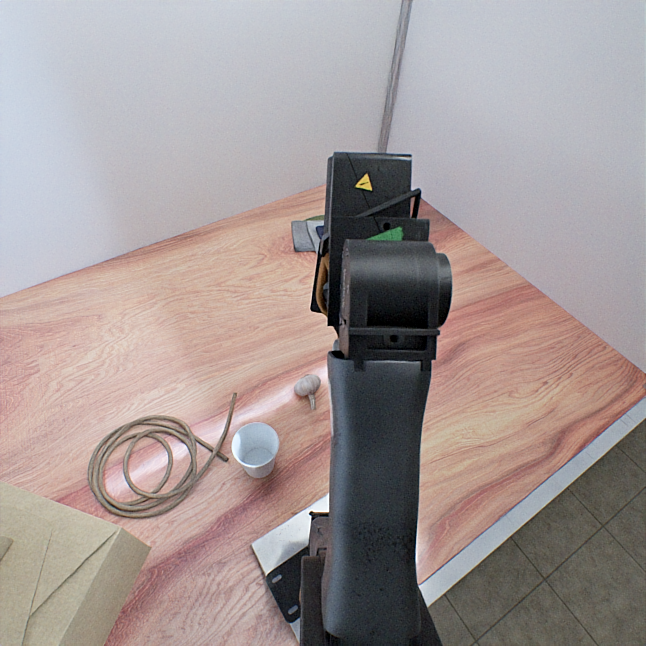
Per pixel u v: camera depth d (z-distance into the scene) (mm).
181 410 837
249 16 881
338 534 245
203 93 939
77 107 824
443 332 979
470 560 687
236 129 1043
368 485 239
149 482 748
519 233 1056
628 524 1422
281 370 902
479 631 1225
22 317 970
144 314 986
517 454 800
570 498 1472
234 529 704
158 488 734
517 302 1045
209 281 1058
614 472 1534
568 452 805
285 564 650
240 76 958
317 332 968
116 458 773
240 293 1036
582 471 785
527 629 1231
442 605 1264
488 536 711
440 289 235
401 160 287
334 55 1048
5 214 886
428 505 737
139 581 653
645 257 828
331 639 241
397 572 243
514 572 1324
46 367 889
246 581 658
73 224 982
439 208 1260
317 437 810
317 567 322
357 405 235
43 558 531
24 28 701
